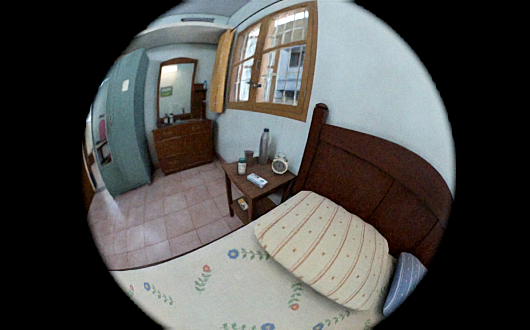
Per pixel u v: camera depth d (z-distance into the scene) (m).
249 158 0.787
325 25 0.229
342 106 0.446
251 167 0.796
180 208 0.959
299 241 0.290
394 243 0.272
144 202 0.823
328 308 0.143
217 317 0.110
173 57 0.728
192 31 0.456
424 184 0.149
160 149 1.098
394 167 0.285
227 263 0.293
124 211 0.555
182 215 0.897
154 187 1.076
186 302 0.118
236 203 0.960
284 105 0.713
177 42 0.552
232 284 0.230
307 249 0.266
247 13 0.466
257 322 0.119
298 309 0.162
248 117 1.041
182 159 1.409
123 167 0.649
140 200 0.814
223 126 1.537
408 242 0.188
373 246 0.228
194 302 0.132
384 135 0.328
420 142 0.166
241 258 0.319
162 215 0.805
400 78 0.134
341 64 0.342
